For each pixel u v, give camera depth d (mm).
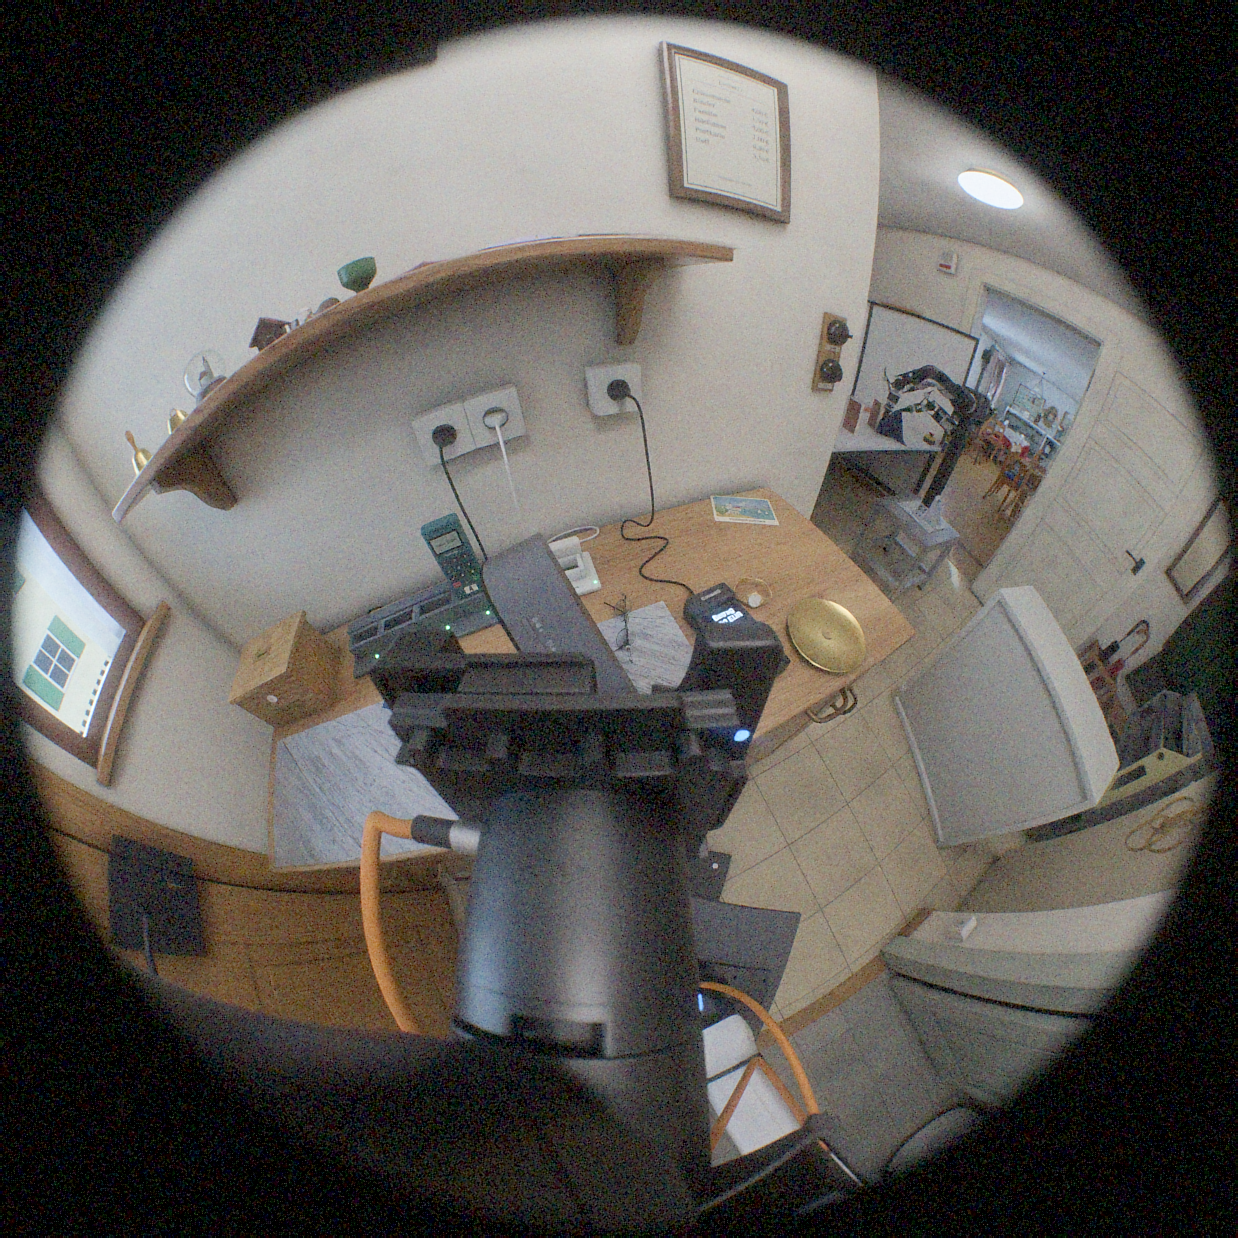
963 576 1672
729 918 305
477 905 50
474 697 62
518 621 161
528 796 68
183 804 190
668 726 64
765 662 79
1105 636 591
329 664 488
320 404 293
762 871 918
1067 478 630
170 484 142
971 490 2522
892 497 1413
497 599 160
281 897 296
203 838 203
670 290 364
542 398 458
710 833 1025
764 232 281
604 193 205
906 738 1121
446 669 70
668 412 555
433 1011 430
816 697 441
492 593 160
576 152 137
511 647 525
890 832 905
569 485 609
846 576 579
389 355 300
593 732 65
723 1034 127
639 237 197
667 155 155
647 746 68
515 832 61
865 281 359
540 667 72
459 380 381
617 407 478
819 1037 453
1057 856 325
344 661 526
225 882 197
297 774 381
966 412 740
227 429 213
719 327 436
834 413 660
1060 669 442
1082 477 525
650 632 525
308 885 400
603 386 441
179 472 155
